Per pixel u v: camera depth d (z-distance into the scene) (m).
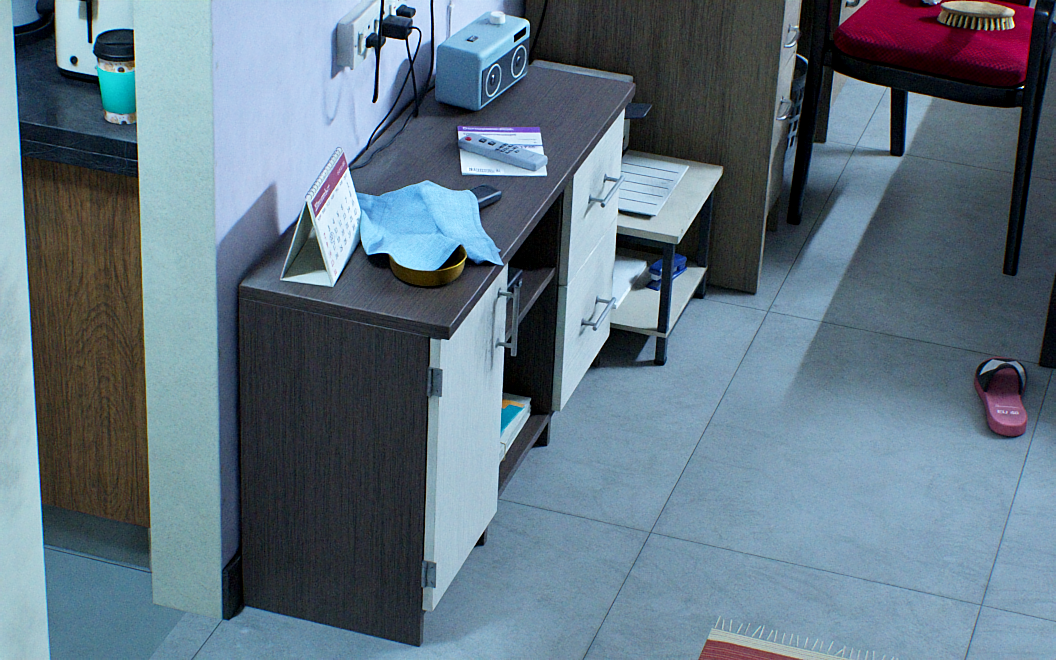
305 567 4.175
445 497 4.083
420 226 4.154
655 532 4.512
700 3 5.066
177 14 3.713
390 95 4.532
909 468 4.743
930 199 5.780
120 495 4.251
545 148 4.458
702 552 4.462
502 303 4.189
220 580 4.182
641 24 5.128
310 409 4.025
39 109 3.978
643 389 4.958
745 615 4.299
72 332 4.126
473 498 4.248
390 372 3.943
